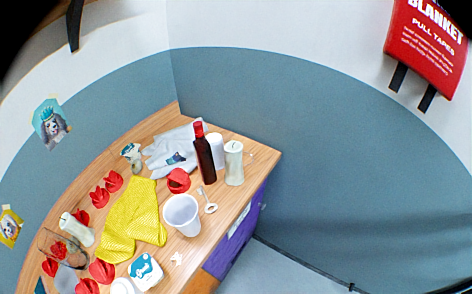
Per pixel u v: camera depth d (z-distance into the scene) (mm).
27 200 173
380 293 855
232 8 234
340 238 694
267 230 1056
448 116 140
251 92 430
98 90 290
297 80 336
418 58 106
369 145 347
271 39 278
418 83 158
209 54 380
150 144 529
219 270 721
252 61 349
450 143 169
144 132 530
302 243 930
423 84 149
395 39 113
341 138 386
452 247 279
